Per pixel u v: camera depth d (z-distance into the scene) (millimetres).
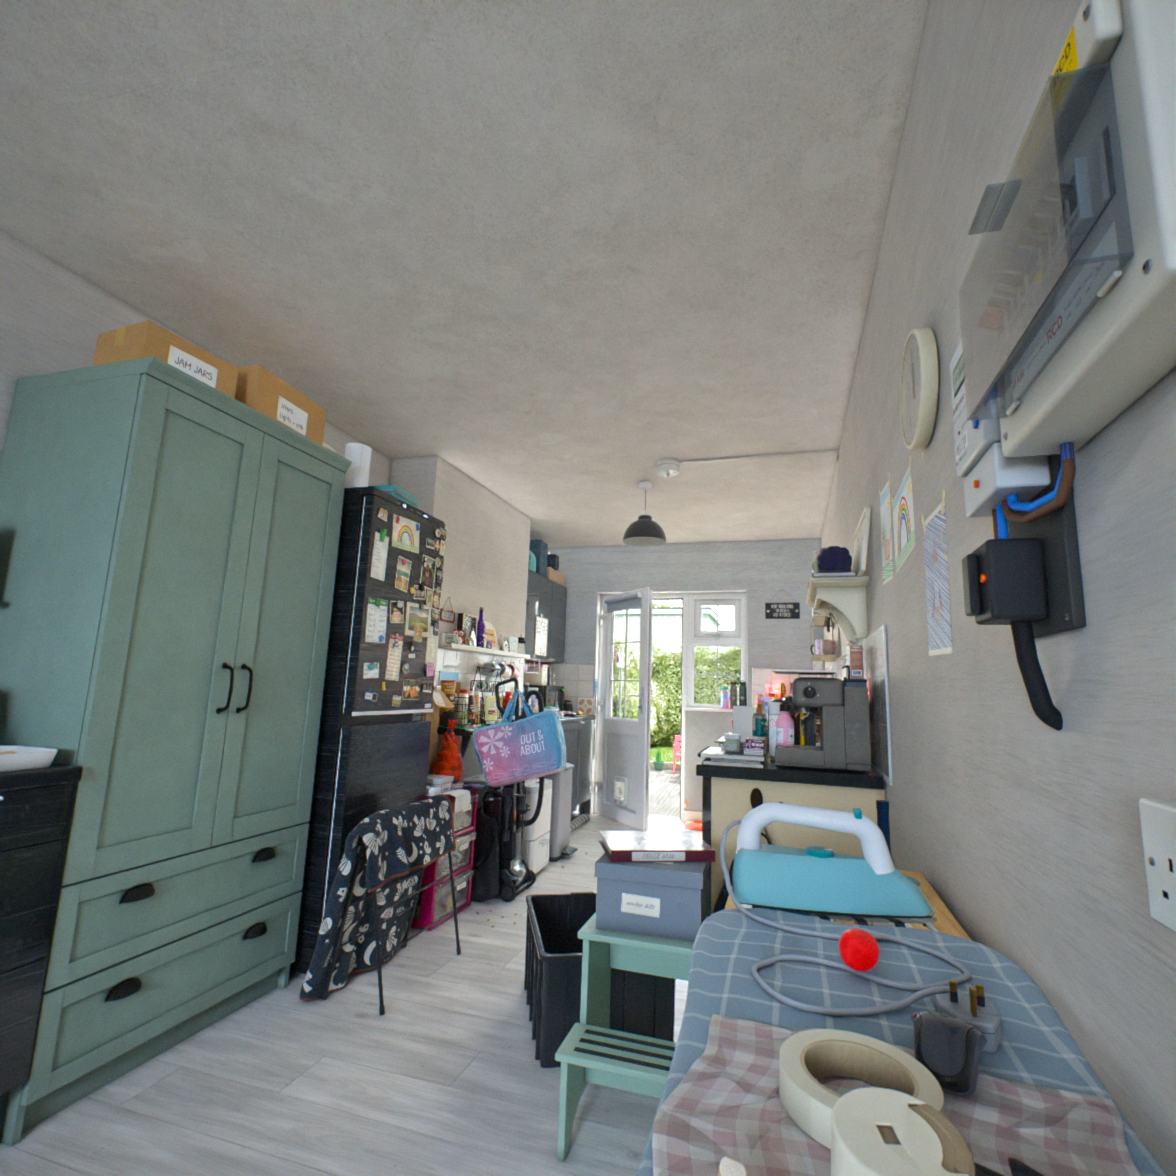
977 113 962
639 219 1875
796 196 1769
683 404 3075
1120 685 576
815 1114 428
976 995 577
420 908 2976
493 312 2368
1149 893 458
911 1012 607
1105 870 610
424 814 2610
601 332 2477
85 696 1711
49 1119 1628
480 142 1627
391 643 2799
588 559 6199
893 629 1817
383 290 2258
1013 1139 434
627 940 1717
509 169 1709
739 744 2282
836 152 1621
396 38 1371
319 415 2714
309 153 1679
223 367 2253
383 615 2747
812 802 2075
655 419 3256
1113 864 594
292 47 1399
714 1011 596
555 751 3387
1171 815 430
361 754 2591
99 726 1721
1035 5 739
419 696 3004
